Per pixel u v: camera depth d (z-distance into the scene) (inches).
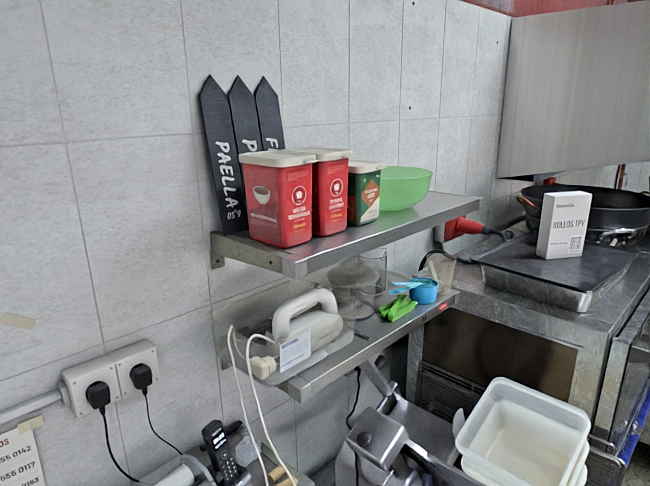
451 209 47.04
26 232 29.59
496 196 83.29
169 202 36.56
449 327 55.24
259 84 40.26
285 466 40.03
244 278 43.89
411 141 59.64
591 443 46.66
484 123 73.77
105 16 30.30
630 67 63.24
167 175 35.95
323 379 37.13
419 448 40.79
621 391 43.67
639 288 52.15
